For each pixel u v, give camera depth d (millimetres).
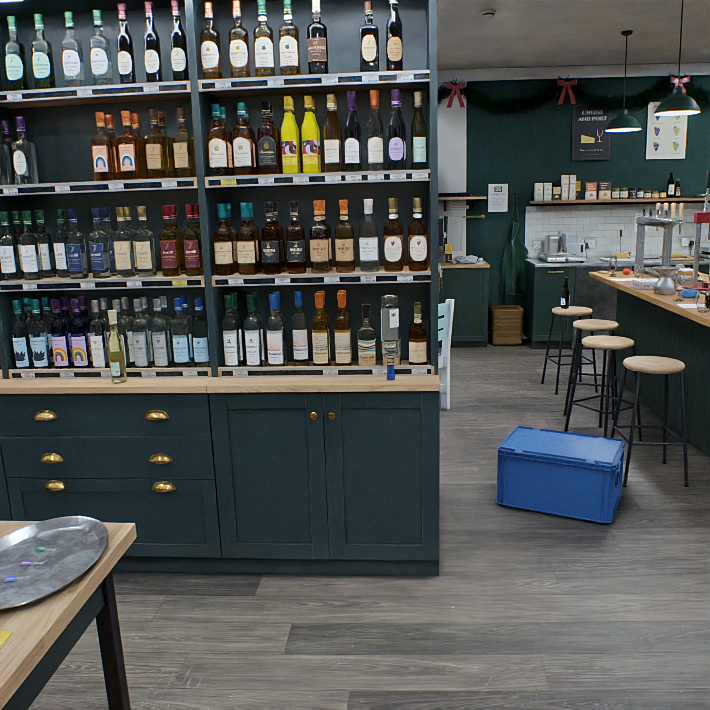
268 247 2778
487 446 4509
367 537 2910
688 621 2584
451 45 6038
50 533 1596
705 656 2380
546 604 2735
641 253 5626
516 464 3549
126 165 2744
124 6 2630
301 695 2264
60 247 2932
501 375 6291
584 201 7240
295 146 2695
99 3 2751
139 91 2670
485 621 2638
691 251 7506
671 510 3509
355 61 2850
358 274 2767
